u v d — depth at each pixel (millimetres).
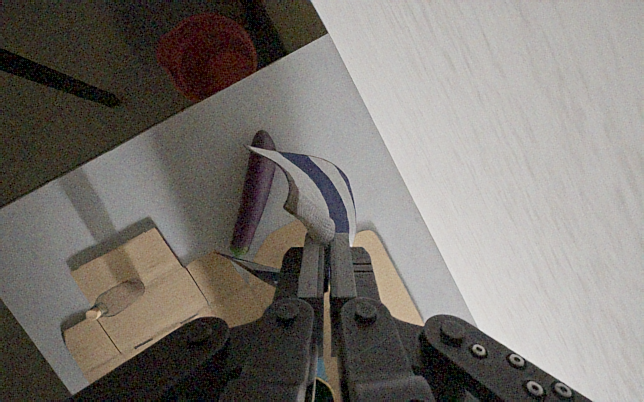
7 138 1217
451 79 246
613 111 140
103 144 1244
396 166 530
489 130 233
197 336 62
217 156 507
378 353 61
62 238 504
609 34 126
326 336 551
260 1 1102
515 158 222
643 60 119
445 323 66
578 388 316
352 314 70
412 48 278
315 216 102
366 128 519
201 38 1079
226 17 984
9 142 1219
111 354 528
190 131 500
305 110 509
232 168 511
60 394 1342
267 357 59
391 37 305
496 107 213
